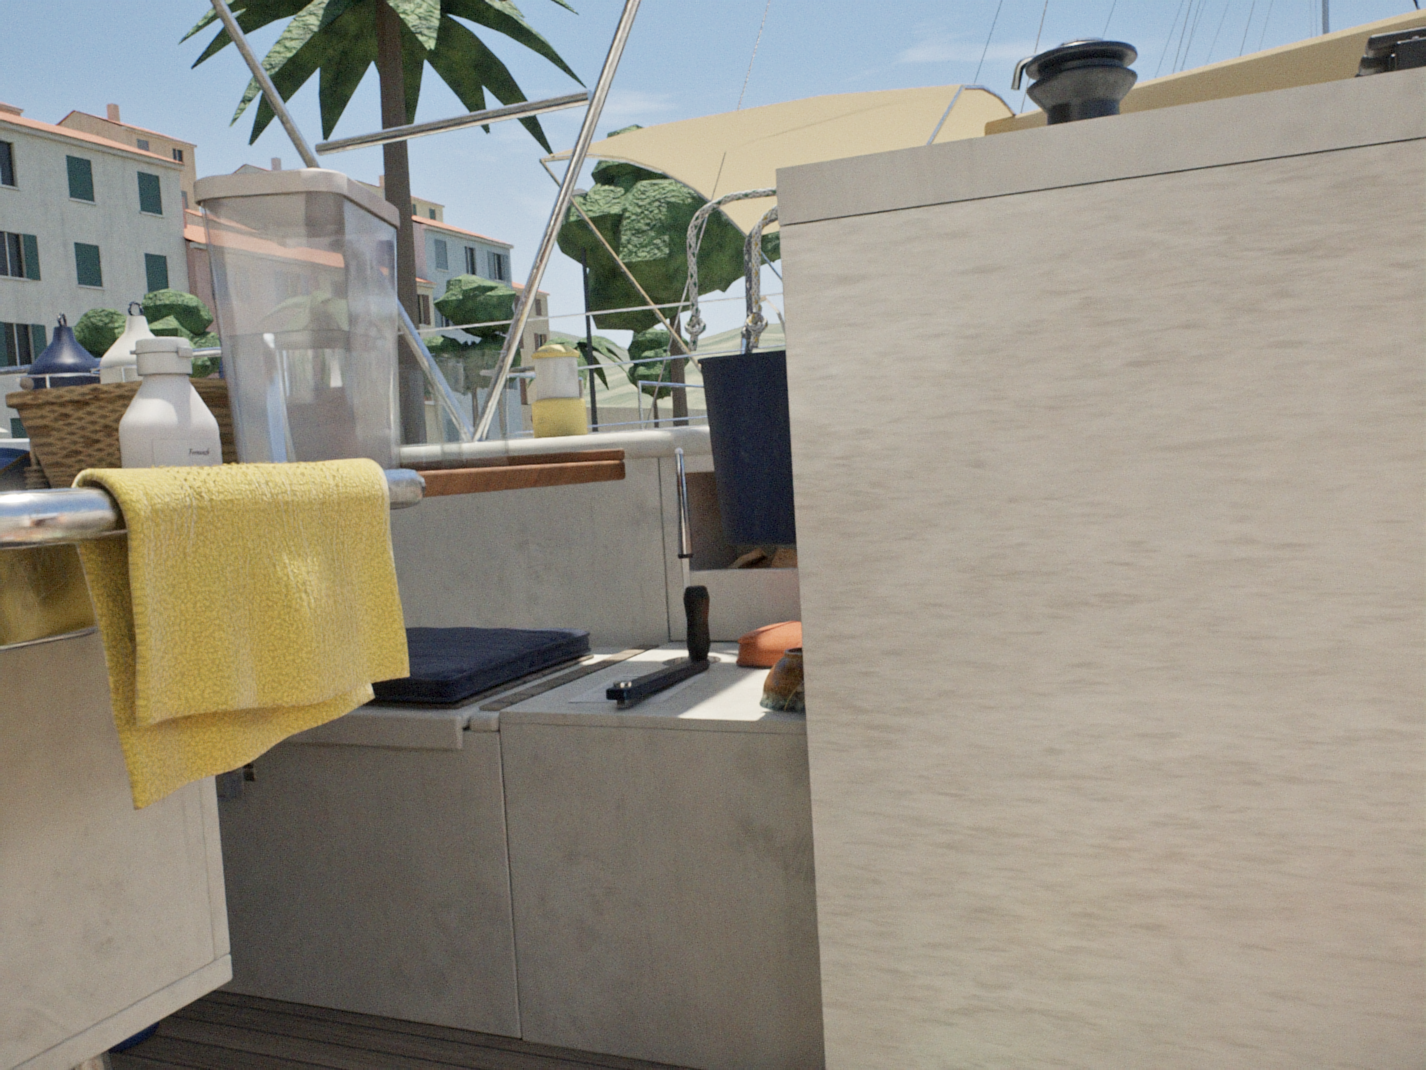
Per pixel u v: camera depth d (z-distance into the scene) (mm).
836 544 1119
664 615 1948
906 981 1128
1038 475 1042
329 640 657
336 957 1625
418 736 1523
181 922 838
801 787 1341
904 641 1101
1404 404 931
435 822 1542
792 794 1346
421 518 2117
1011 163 1029
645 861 1427
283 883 1651
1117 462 1016
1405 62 1031
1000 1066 1100
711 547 2039
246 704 609
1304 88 939
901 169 1066
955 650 1083
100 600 570
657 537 1941
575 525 1998
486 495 2061
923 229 1063
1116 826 1042
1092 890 1054
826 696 1135
